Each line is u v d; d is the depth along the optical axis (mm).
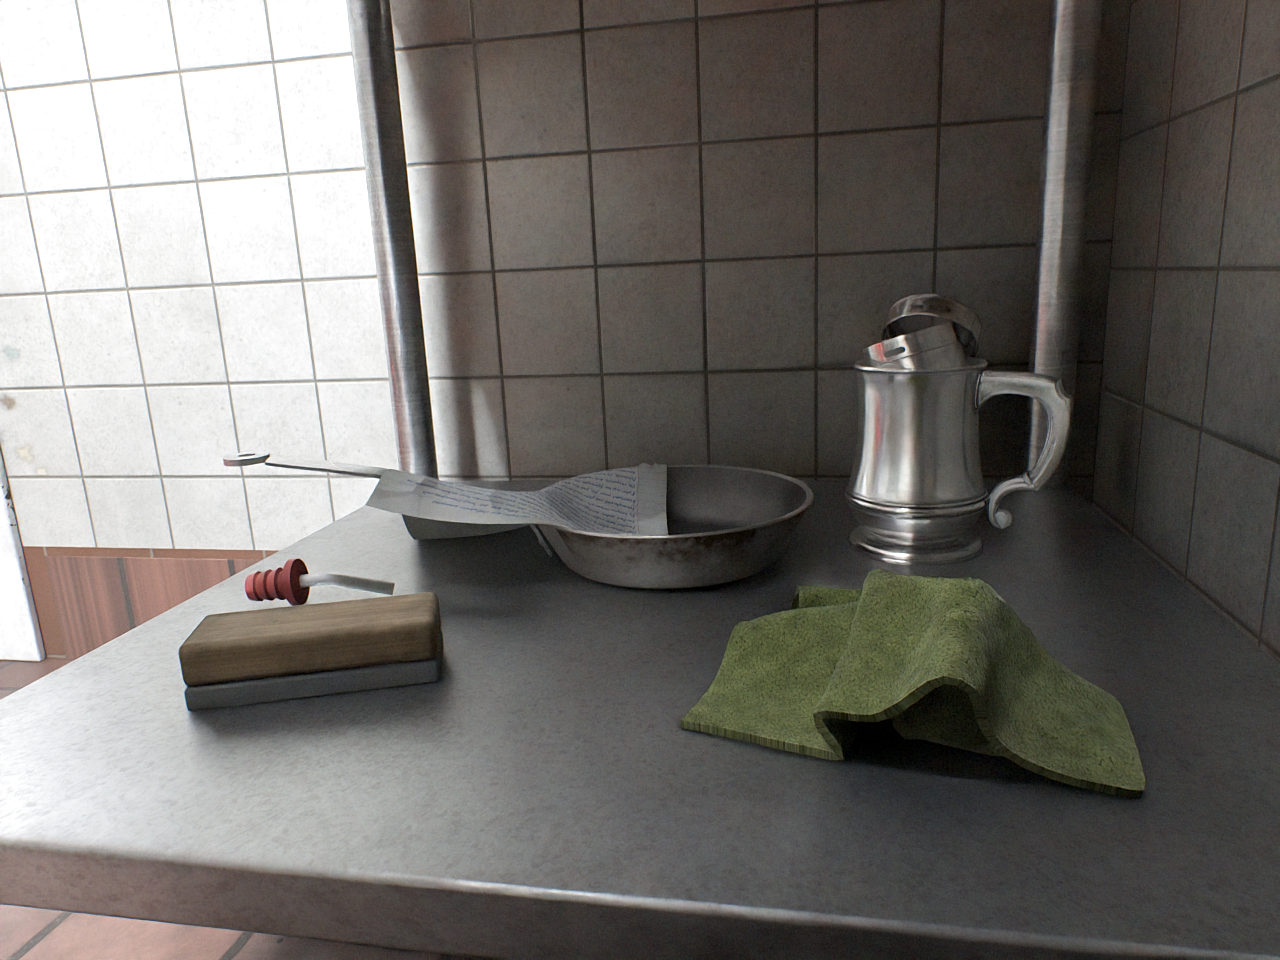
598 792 337
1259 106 520
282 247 923
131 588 1063
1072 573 546
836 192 807
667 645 468
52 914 648
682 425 887
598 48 816
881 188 799
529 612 524
